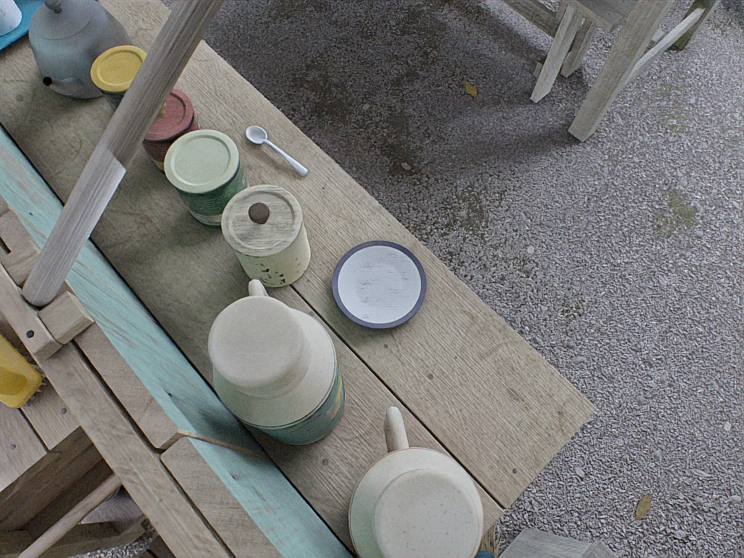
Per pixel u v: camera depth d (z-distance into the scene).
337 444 0.755
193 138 0.790
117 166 0.382
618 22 1.454
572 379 1.531
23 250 0.440
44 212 0.643
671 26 2.049
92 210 0.394
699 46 2.014
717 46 2.016
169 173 0.766
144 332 0.632
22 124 0.951
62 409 0.663
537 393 0.785
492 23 2.034
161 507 0.385
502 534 1.378
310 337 0.549
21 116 0.958
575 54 1.834
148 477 0.393
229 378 0.455
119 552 1.348
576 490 1.420
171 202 0.894
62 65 0.895
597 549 0.933
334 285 0.826
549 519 1.393
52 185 0.905
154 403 0.412
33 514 0.917
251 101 0.973
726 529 1.384
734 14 2.084
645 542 1.372
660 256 1.679
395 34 2.005
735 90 1.936
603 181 1.778
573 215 1.724
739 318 1.605
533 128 1.853
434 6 2.062
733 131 1.866
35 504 0.894
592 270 1.658
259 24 2.017
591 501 1.410
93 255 0.758
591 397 1.513
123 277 0.844
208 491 0.389
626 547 1.368
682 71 1.964
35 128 0.948
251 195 0.759
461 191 1.755
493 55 1.974
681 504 1.408
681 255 1.681
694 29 1.910
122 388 0.416
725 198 1.762
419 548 0.407
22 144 0.935
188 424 0.451
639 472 1.438
